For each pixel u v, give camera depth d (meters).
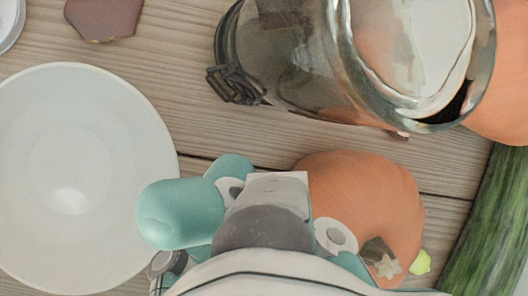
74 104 0.291
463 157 0.474
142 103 0.272
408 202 0.325
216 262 0.061
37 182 0.295
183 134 0.345
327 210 0.301
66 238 0.302
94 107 0.296
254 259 0.059
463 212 0.490
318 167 0.329
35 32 0.285
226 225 0.070
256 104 0.294
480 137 0.482
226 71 0.280
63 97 0.283
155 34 0.323
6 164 0.275
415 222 0.332
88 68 0.252
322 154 0.352
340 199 0.304
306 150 0.390
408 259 0.336
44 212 0.298
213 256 0.069
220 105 0.353
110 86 0.269
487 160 0.495
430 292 0.068
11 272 0.248
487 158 0.494
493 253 0.415
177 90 0.338
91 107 0.296
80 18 0.289
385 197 0.311
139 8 0.307
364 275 0.118
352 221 0.301
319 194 0.307
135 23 0.308
